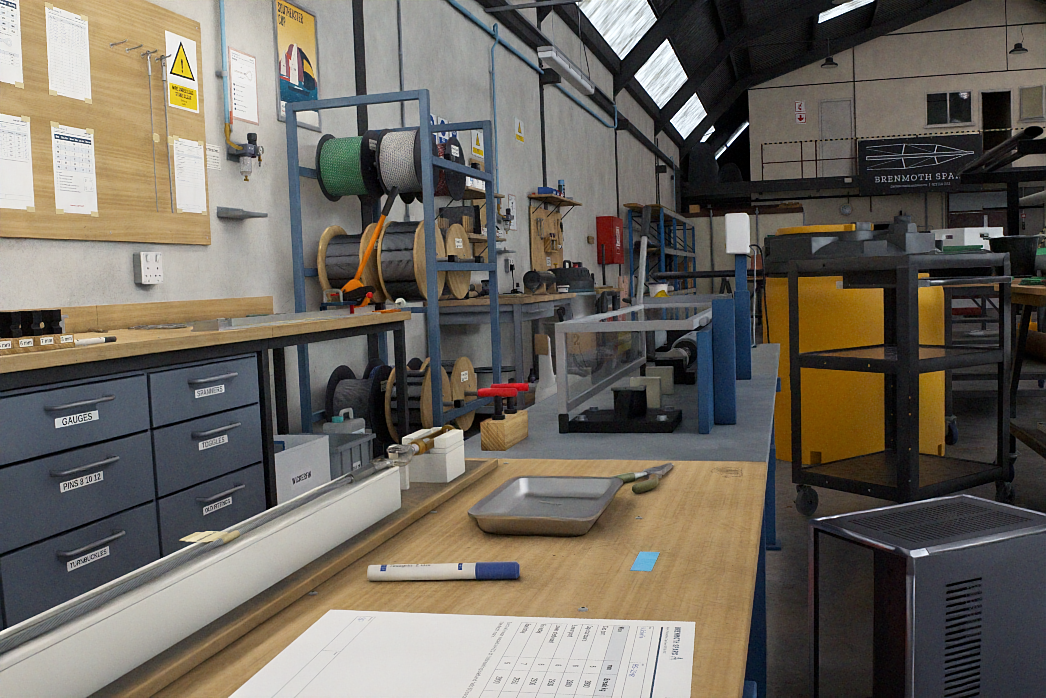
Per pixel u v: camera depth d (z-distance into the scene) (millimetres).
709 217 19009
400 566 867
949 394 5412
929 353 3792
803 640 2639
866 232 4972
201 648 687
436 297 4454
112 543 2399
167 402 2631
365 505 1013
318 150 4728
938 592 1831
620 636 712
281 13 4726
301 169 4633
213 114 4160
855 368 3657
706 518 1050
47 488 2187
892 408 4302
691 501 1132
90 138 3378
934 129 21588
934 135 21599
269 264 4606
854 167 22114
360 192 4801
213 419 2843
